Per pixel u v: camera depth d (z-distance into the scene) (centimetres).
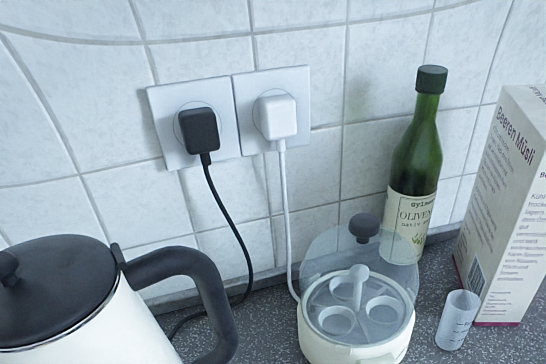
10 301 26.6
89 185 42.6
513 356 52.3
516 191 42.6
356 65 43.6
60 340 26.6
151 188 45.5
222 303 37.8
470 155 58.3
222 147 44.2
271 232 55.7
